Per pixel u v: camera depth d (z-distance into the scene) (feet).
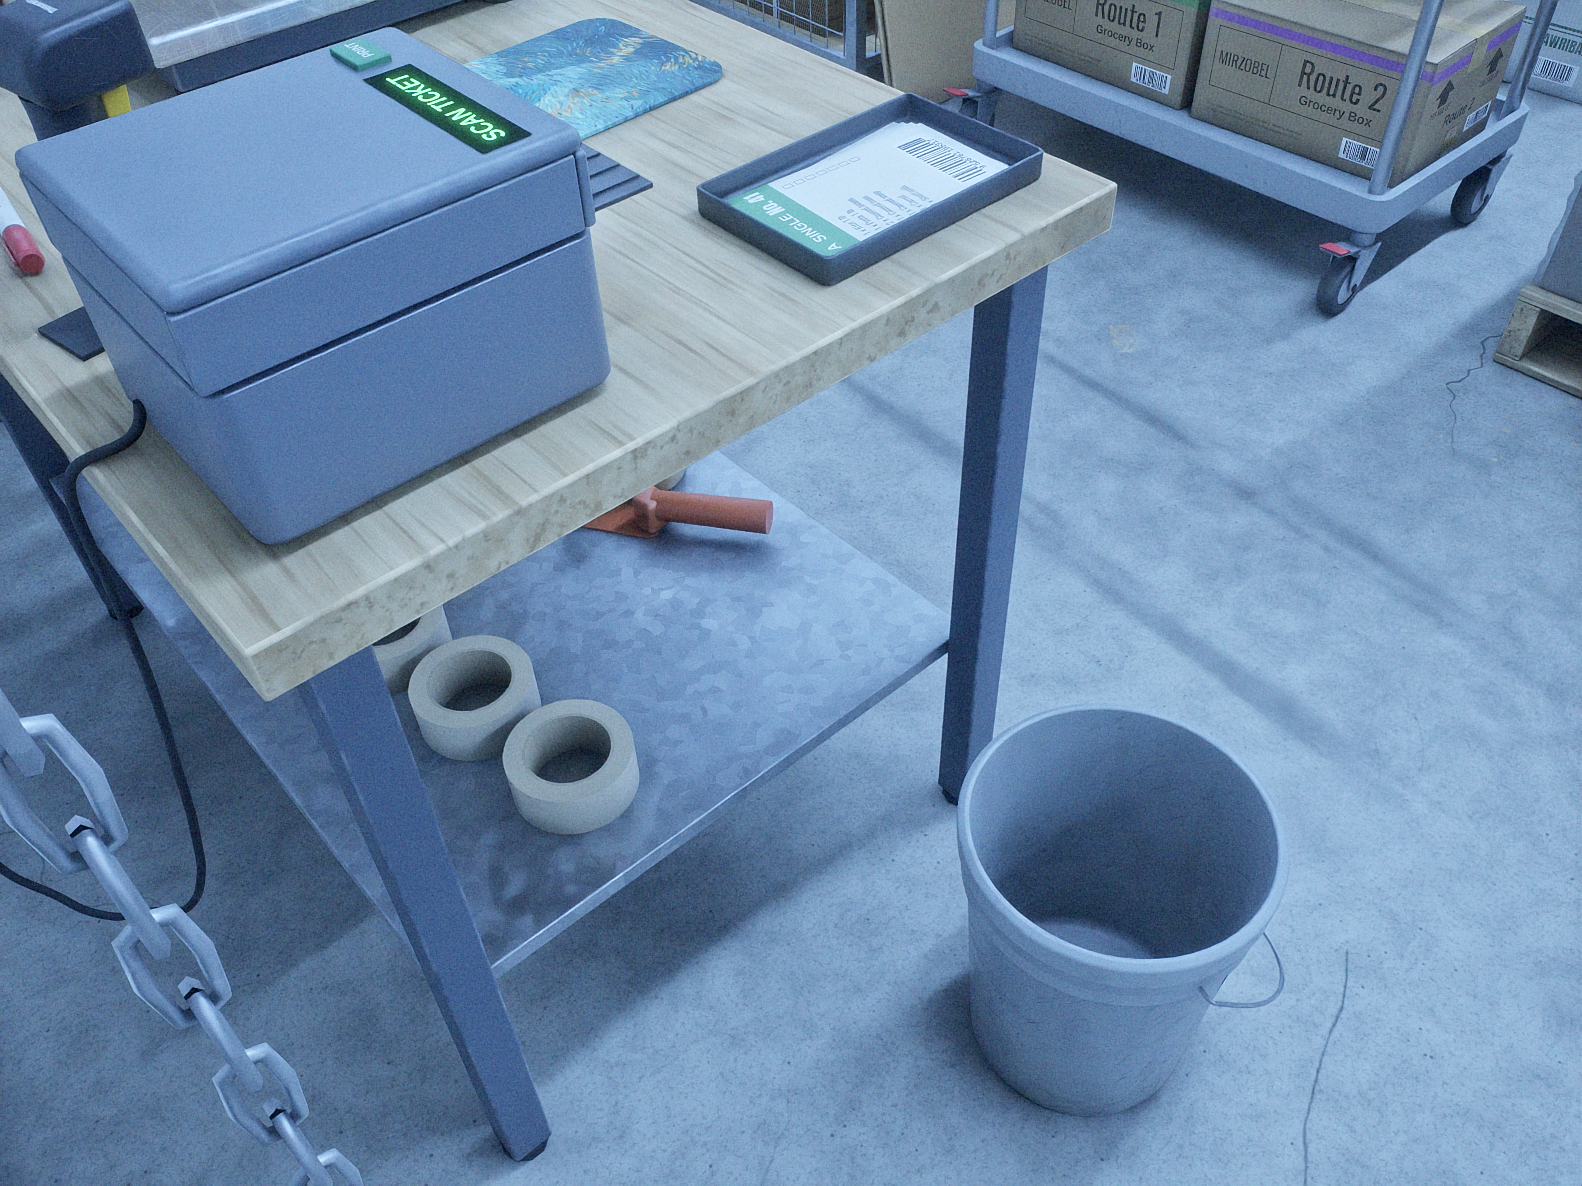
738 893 4.584
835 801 4.846
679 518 4.646
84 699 5.336
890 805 4.824
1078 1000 3.410
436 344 2.293
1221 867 3.785
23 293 2.980
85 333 2.829
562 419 2.575
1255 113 7.086
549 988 4.353
